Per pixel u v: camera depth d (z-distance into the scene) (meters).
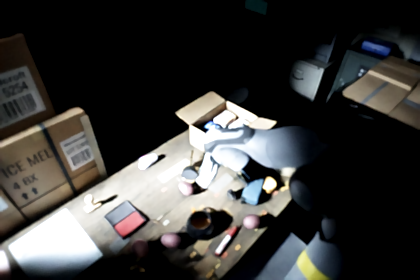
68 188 1.129
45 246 0.982
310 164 0.578
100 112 2.739
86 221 1.068
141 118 2.969
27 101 0.875
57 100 1.051
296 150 0.620
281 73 2.907
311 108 2.889
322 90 2.874
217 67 3.955
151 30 2.753
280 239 1.175
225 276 0.949
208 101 1.496
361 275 1.823
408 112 1.496
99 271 0.930
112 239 1.019
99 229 1.046
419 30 2.405
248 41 2.935
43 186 1.036
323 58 2.624
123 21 3.134
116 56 2.422
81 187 1.179
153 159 1.295
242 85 2.048
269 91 3.112
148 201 1.155
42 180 1.019
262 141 0.717
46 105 0.930
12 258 0.944
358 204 0.558
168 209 1.131
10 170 0.909
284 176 1.303
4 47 0.758
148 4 3.268
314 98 2.791
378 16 2.573
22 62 0.811
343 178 0.553
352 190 0.572
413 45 2.489
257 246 1.714
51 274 0.912
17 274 0.905
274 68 2.920
